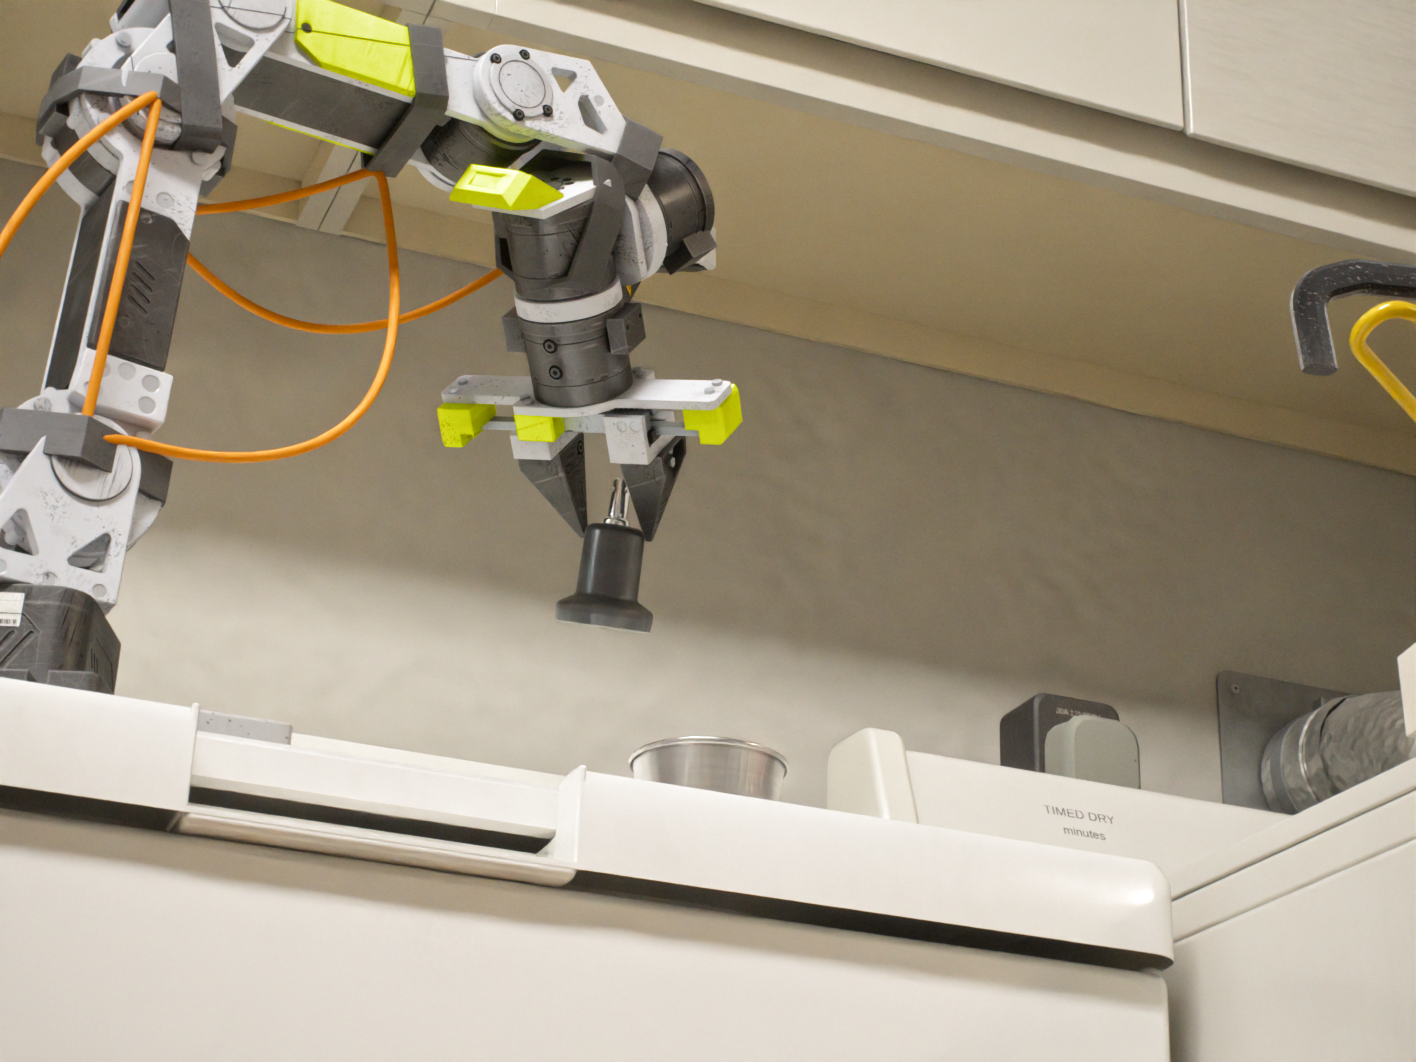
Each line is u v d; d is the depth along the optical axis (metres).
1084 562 1.973
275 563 1.719
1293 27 1.811
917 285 1.936
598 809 0.971
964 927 1.091
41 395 1.104
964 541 1.938
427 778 0.982
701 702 1.800
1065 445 2.010
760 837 0.992
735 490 1.878
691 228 1.364
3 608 1.051
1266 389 2.071
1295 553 2.056
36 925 0.885
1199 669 1.975
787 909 1.058
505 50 1.302
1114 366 2.044
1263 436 2.080
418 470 1.786
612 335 1.327
